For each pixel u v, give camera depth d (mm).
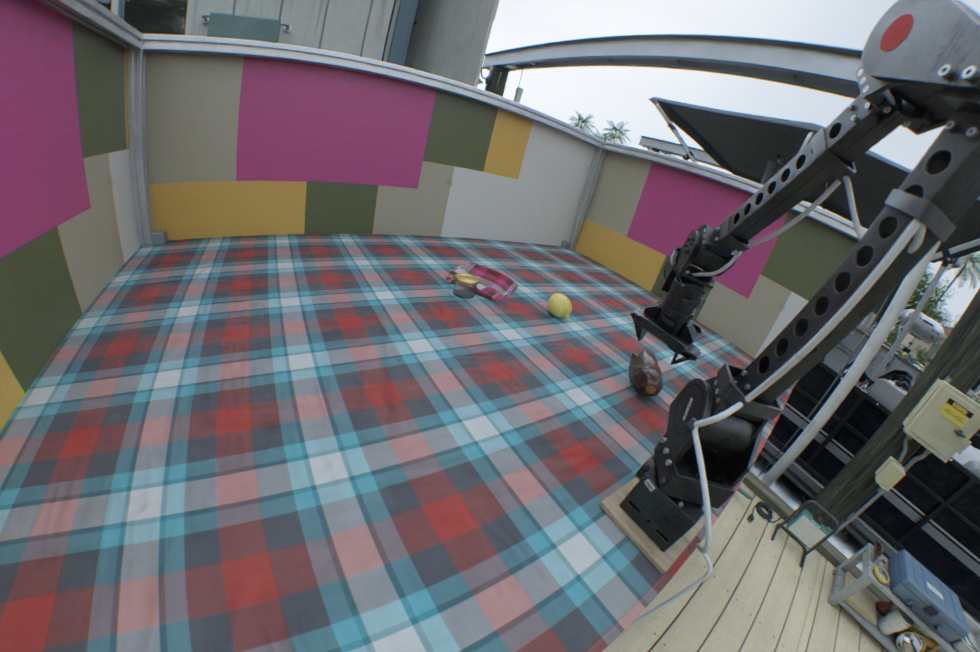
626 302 1162
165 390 359
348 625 220
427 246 1163
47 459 207
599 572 312
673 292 536
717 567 1011
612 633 253
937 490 936
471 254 1193
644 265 1409
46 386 271
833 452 1492
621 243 1492
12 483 168
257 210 893
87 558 165
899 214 128
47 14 192
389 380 515
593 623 261
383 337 613
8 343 223
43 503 174
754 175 3282
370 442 404
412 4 1180
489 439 459
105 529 193
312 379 470
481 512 356
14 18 148
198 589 196
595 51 2045
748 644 731
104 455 249
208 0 759
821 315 197
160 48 473
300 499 310
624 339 868
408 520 327
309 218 1005
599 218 1573
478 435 461
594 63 2186
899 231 128
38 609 114
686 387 360
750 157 2734
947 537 853
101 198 459
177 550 214
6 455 182
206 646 162
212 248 781
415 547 302
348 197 1040
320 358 516
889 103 131
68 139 314
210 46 542
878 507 1213
